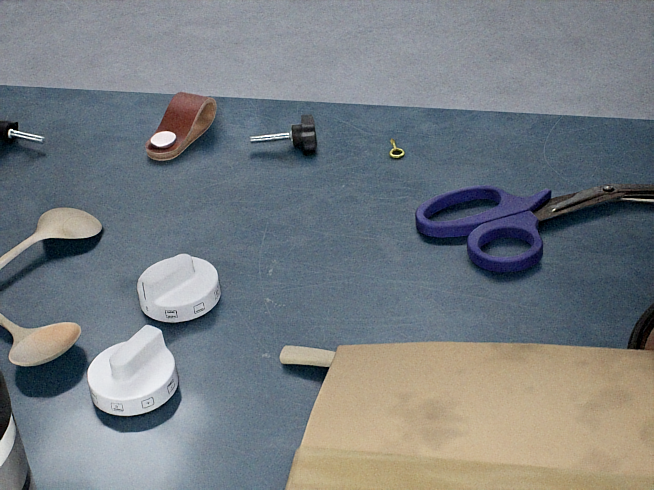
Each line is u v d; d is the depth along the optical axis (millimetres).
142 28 1677
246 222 837
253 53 1595
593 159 864
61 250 829
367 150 896
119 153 920
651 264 767
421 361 493
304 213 840
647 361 481
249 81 1537
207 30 1657
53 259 822
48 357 719
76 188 887
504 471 441
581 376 477
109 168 905
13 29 1707
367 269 786
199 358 732
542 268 773
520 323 733
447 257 789
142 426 690
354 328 742
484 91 1472
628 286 752
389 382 484
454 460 447
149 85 1550
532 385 475
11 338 760
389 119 928
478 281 768
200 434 682
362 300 762
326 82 1520
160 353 717
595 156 866
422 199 842
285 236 821
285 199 855
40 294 793
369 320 747
